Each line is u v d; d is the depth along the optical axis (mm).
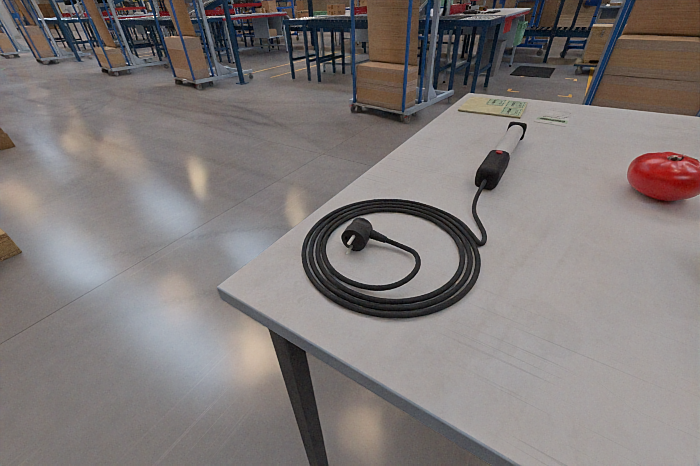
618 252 426
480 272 403
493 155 592
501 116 902
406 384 290
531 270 404
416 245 451
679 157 508
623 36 2418
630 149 693
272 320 354
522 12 4958
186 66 5073
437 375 296
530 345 318
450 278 397
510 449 247
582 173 610
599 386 284
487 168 552
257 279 406
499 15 4033
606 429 256
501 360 306
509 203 532
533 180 594
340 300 364
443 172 632
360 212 513
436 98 3737
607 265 407
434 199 550
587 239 450
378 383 293
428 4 3059
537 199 540
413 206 525
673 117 851
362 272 410
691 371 292
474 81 3984
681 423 258
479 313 352
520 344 320
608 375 291
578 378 290
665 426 256
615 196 540
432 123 873
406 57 3103
